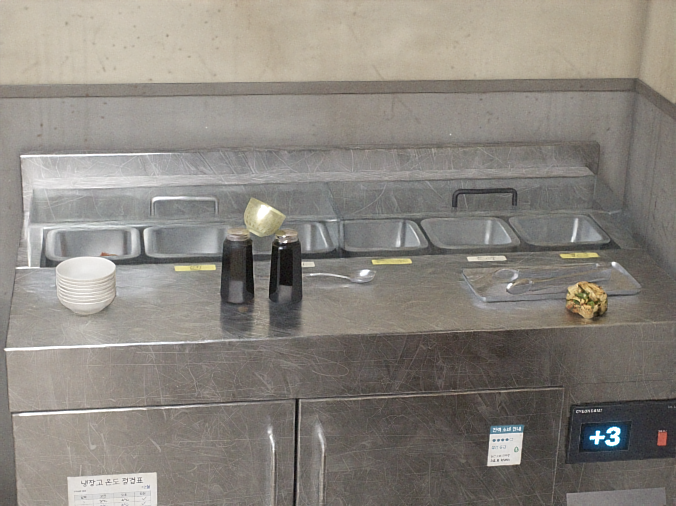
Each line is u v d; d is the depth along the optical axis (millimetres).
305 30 2748
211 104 2771
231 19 2715
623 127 2937
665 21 2752
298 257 2365
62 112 2728
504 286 2485
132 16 2681
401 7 2762
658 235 2814
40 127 2732
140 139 2774
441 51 2810
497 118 2883
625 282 2521
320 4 2732
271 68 2766
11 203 2781
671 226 2747
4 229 2800
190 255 2571
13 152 2742
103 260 2364
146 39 2703
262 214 2334
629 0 2834
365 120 2837
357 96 2814
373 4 2750
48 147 2750
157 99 2749
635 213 2933
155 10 2684
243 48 2741
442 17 2783
